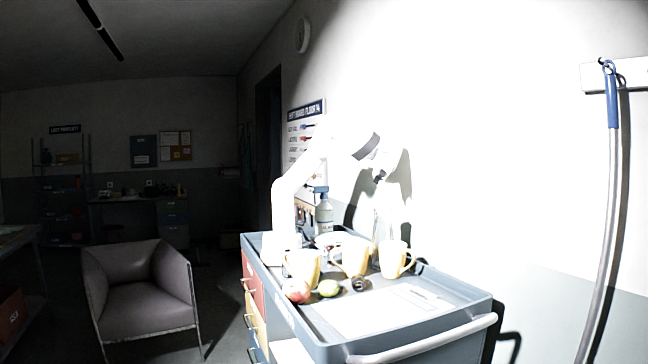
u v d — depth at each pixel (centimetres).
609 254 49.1
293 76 255.2
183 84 493.3
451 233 106.3
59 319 230.4
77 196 446.3
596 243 57.7
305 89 231.4
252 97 410.5
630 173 49.6
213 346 229.9
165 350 216.7
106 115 455.8
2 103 385.4
